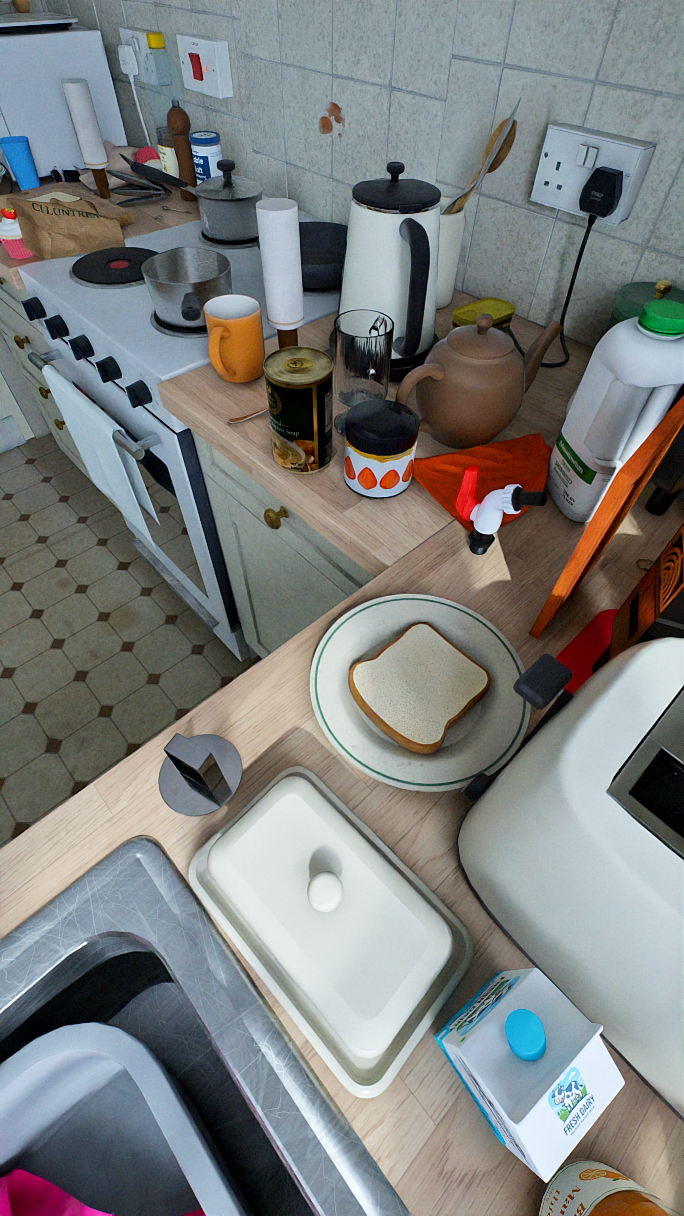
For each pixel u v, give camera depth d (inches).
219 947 14.00
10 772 52.52
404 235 25.45
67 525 73.66
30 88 48.23
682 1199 11.48
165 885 14.87
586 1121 9.80
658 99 25.70
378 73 35.03
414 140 35.70
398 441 22.42
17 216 39.98
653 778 10.54
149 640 62.35
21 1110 14.22
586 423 21.77
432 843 15.83
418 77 33.31
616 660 11.65
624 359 19.04
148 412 35.94
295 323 29.93
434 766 16.60
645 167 27.19
